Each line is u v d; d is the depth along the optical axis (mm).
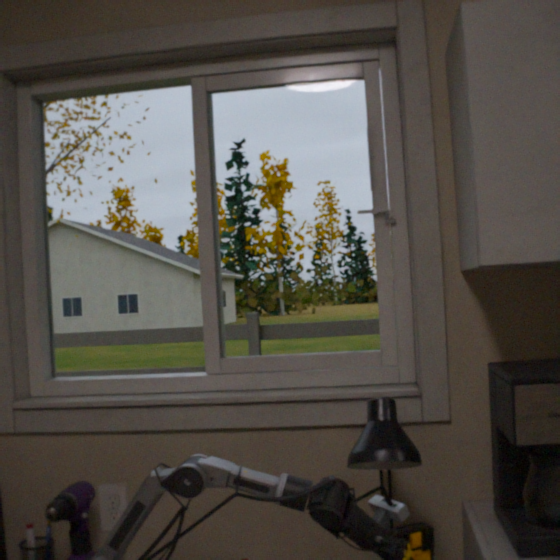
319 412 1577
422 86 1544
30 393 1743
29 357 1742
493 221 1250
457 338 1553
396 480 1572
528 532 1204
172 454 1632
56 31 1660
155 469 1249
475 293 1548
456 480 1556
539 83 1238
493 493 1428
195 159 1694
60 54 1644
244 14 1604
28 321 1741
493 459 1412
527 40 1239
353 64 1647
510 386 1191
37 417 1657
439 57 1552
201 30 1602
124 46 1625
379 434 1229
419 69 1544
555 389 1175
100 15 1646
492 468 1429
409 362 1631
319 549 1593
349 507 1254
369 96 1643
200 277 1695
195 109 1693
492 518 1413
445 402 1544
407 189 1565
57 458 1667
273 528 1606
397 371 1634
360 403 1566
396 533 1313
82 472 1660
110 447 1650
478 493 1550
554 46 1233
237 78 1680
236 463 1615
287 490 1222
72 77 1723
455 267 1553
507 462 1348
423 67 1543
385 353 1644
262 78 1673
